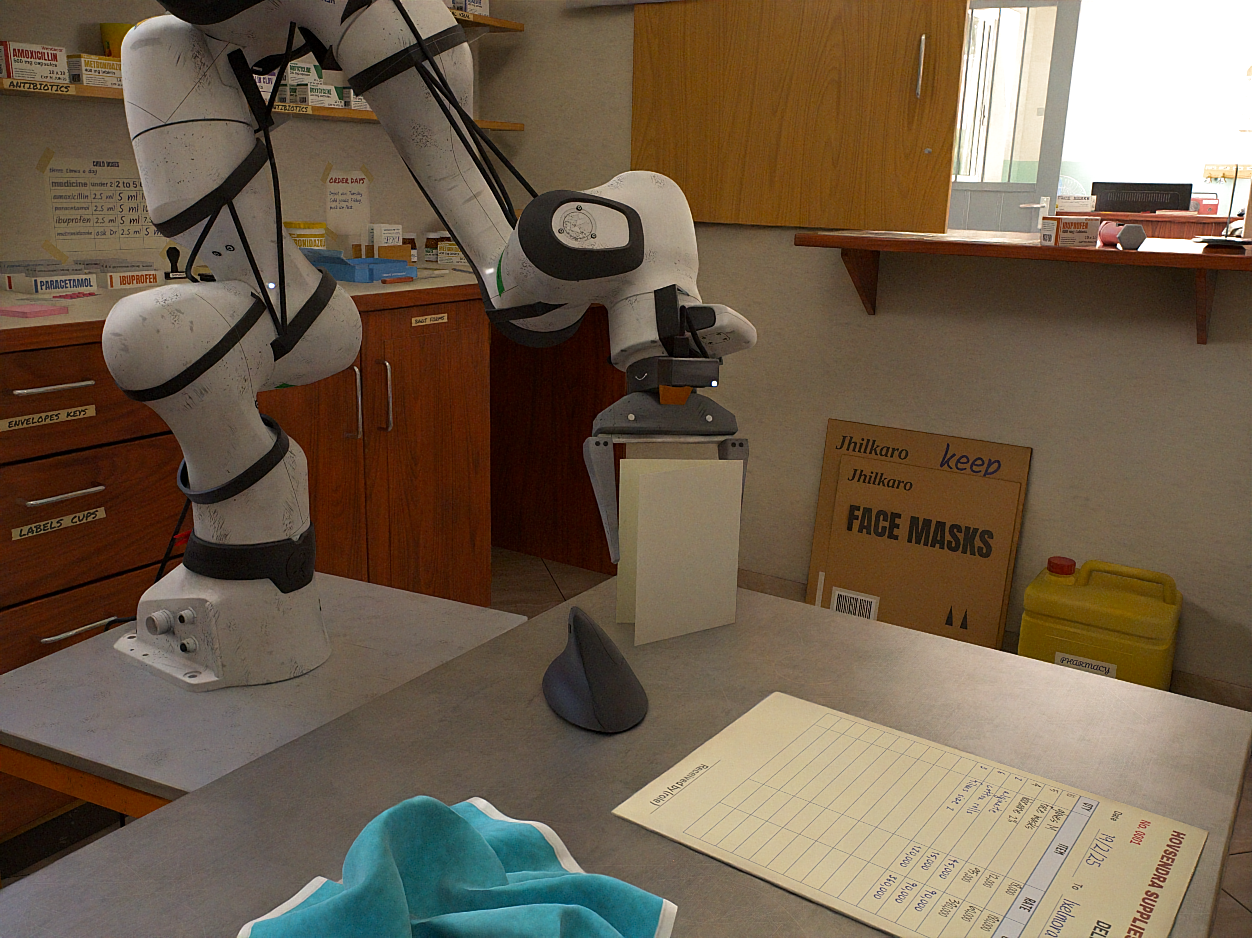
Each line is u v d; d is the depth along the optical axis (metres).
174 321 0.981
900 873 0.632
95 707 1.048
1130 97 7.726
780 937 0.580
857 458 2.778
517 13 3.108
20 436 1.677
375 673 1.130
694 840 0.657
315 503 2.182
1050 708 0.841
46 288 2.041
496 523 3.470
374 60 0.978
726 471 0.940
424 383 2.390
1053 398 2.526
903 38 2.519
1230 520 2.379
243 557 1.077
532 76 3.121
